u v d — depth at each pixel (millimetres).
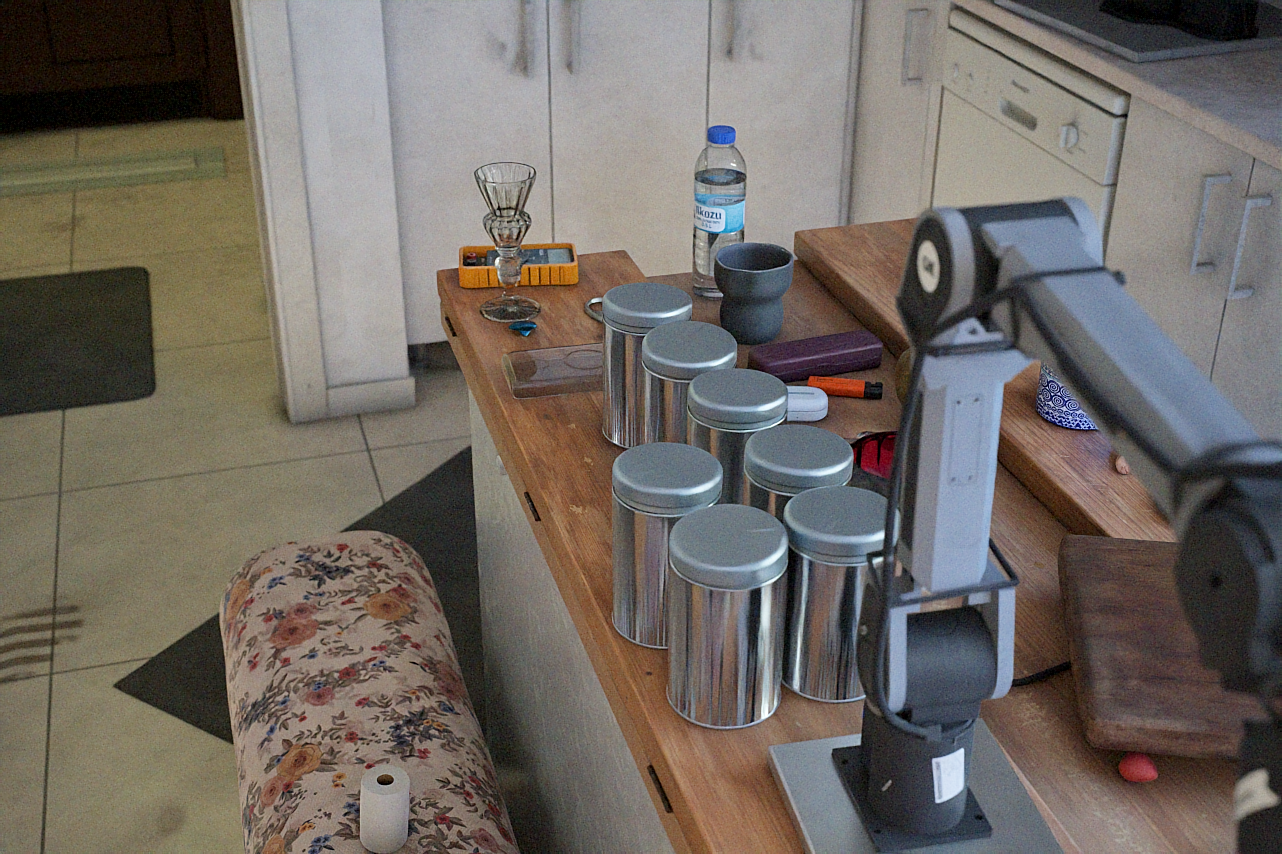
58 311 3802
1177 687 1151
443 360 3590
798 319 1866
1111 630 1213
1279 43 2575
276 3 2915
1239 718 1121
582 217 3427
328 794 1667
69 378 3489
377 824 1566
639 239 3491
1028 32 2710
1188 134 2350
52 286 3933
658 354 1380
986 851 1022
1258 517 591
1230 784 1155
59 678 2561
